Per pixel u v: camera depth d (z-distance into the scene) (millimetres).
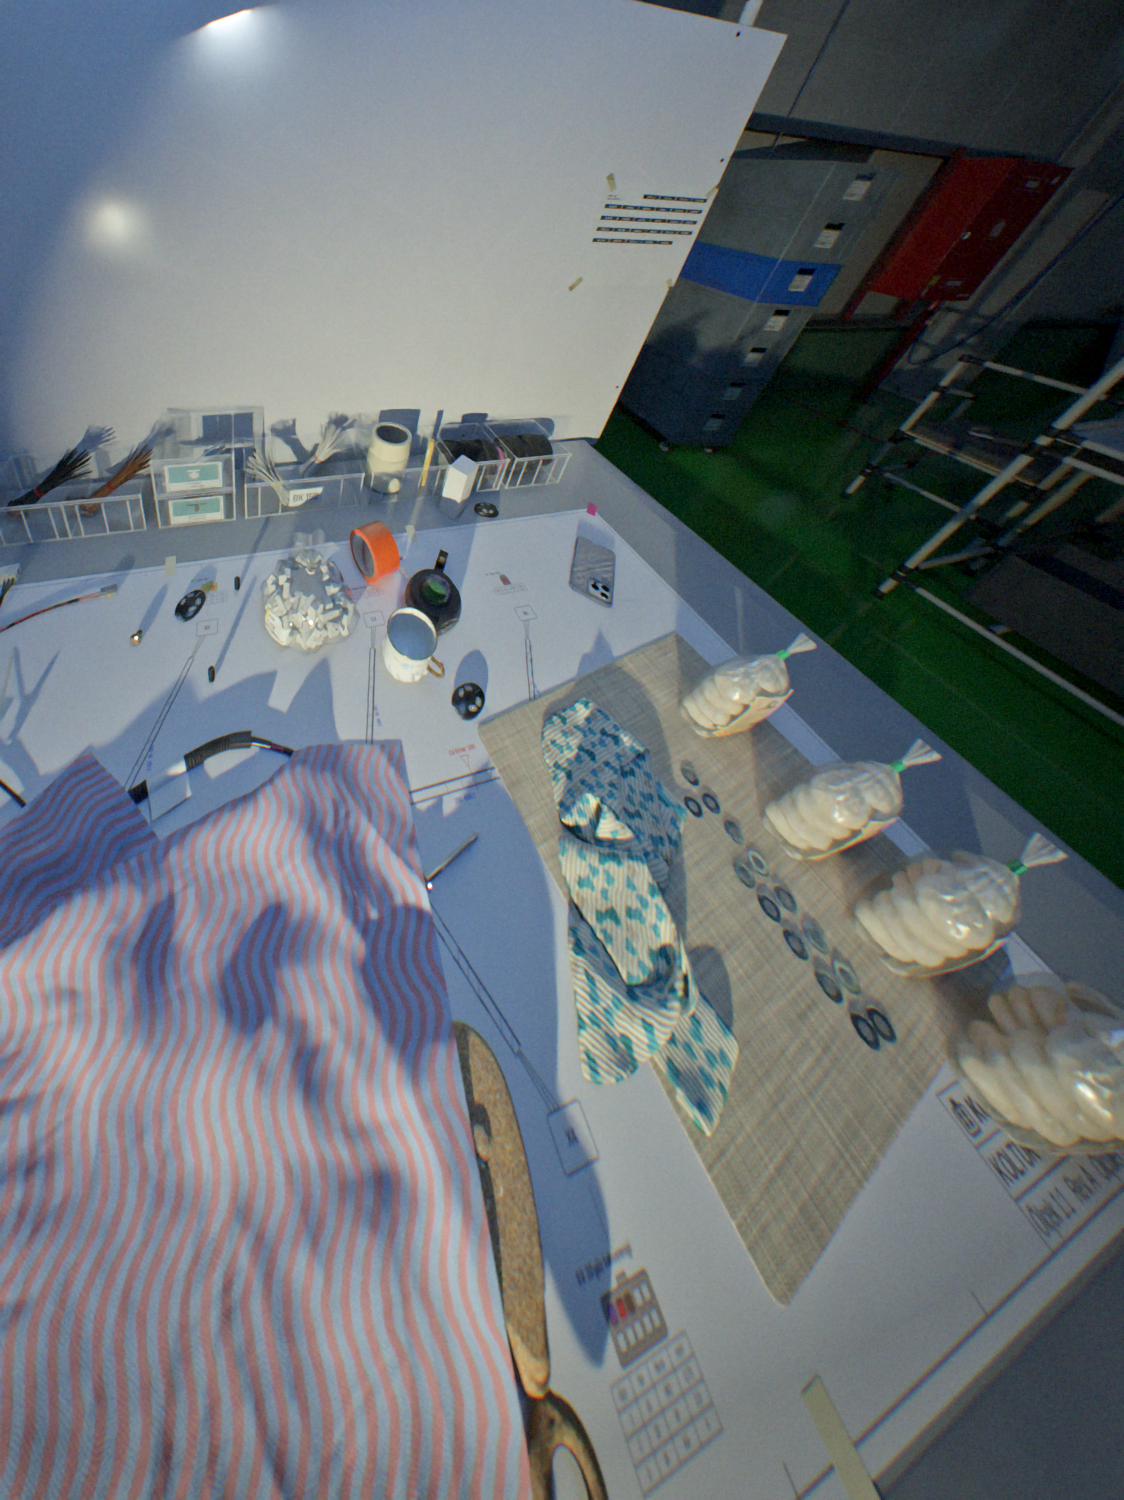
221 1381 270
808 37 2468
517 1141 326
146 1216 309
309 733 575
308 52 683
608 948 423
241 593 746
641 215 969
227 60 664
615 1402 274
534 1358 267
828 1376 285
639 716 626
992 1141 362
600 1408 272
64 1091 344
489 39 733
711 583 850
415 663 599
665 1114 360
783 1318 299
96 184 702
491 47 740
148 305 813
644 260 1031
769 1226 324
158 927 416
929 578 2041
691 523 2237
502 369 1093
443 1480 253
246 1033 366
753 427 3209
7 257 722
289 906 440
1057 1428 278
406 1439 260
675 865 492
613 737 587
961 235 2912
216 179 739
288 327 901
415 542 878
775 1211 329
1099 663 1479
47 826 469
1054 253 3291
